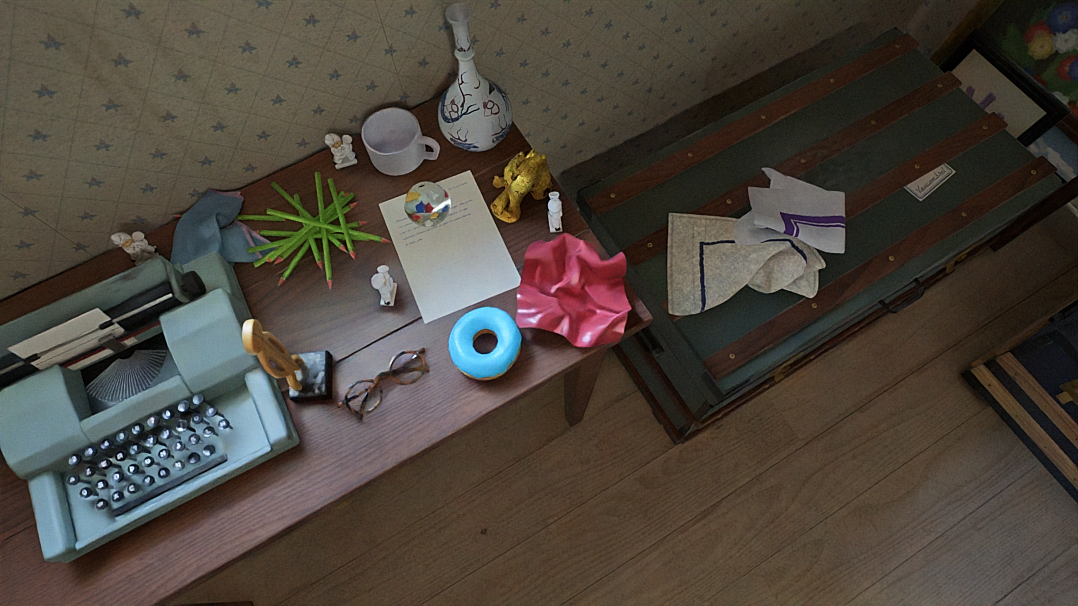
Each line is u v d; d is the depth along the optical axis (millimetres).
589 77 1243
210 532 779
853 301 1152
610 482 1510
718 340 1128
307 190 969
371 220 947
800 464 1517
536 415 1576
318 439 822
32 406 755
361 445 818
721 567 1433
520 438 1554
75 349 780
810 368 1609
